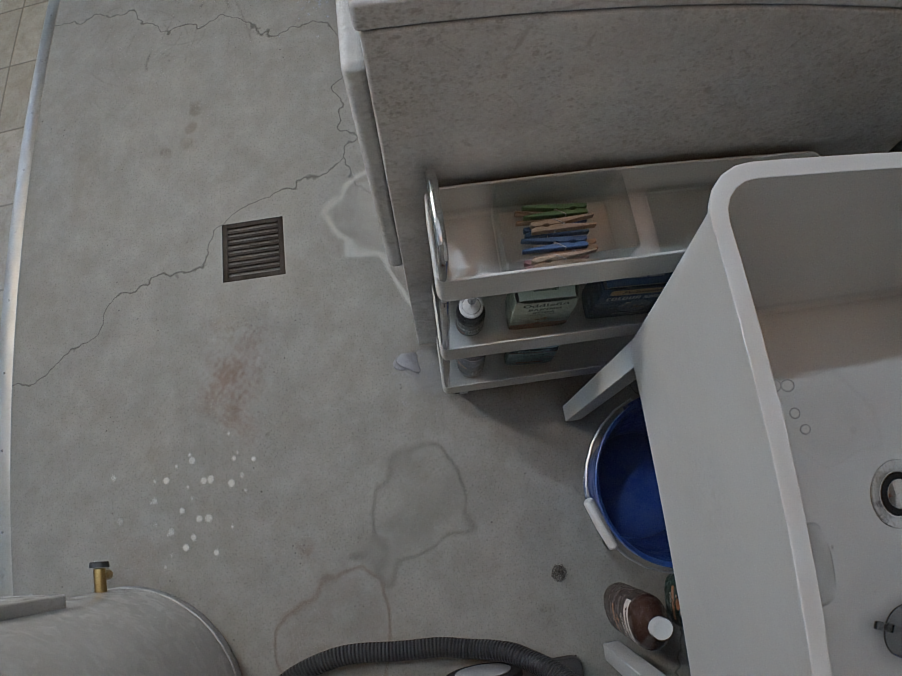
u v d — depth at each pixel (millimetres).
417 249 811
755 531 426
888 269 658
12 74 1503
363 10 408
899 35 479
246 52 1501
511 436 1232
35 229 1366
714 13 447
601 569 1158
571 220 678
